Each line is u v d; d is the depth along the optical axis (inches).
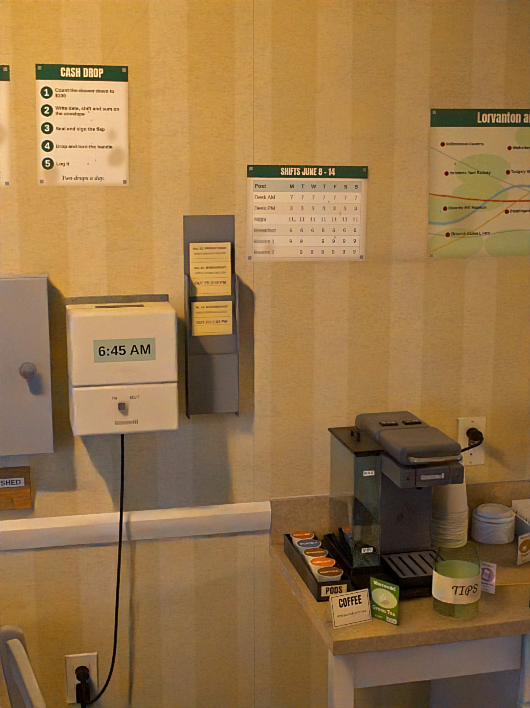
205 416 91.71
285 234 90.16
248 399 92.28
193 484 92.62
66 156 84.96
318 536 95.32
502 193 93.83
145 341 84.13
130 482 91.32
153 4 84.36
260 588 95.87
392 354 94.48
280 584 96.24
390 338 94.15
